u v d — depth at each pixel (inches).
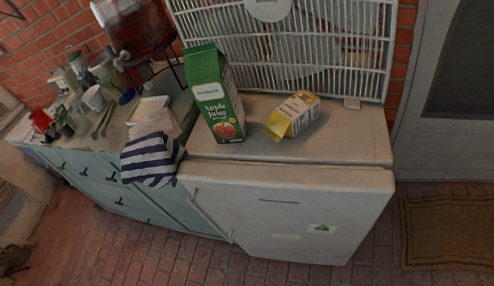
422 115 32.05
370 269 37.39
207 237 47.28
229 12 19.05
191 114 25.43
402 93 29.79
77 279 48.51
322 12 16.15
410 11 20.51
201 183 20.68
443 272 32.02
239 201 21.95
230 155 20.79
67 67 37.38
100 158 27.80
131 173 20.61
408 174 44.28
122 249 52.68
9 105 56.53
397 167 43.34
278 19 17.11
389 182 15.50
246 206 22.58
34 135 33.92
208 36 20.97
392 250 38.24
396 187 46.12
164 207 38.11
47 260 54.19
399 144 38.15
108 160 27.49
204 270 45.64
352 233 23.15
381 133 18.13
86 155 28.63
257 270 43.42
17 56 41.17
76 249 54.92
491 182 38.57
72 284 47.72
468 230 34.54
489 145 31.66
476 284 29.52
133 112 27.39
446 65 23.96
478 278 29.95
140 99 28.34
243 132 20.79
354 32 16.22
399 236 39.37
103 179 34.92
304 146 19.37
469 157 35.36
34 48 37.95
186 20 20.33
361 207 17.89
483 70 22.88
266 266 43.55
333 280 38.33
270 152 19.85
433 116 31.40
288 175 18.22
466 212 36.59
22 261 54.62
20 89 53.24
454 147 34.69
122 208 48.61
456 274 31.16
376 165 17.16
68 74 36.40
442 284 30.96
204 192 22.19
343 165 18.01
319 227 23.20
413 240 37.53
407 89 28.97
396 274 34.96
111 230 57.05
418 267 33.90
